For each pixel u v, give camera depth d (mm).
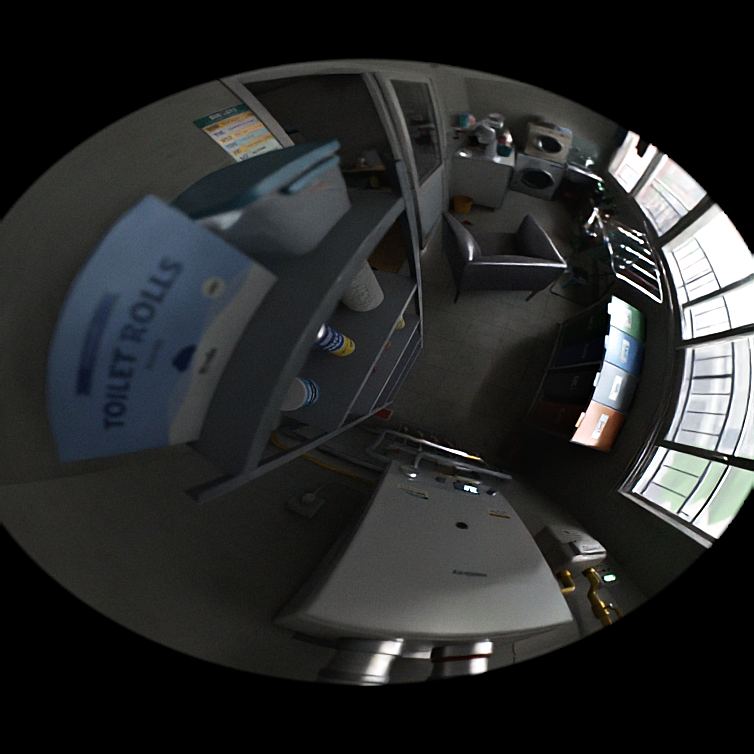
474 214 1771
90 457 110
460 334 1743
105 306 99
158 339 164
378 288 532
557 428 1055
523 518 668
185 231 120
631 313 746
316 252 255
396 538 276
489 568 189
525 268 1029
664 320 553
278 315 256
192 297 175
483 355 1686
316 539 402
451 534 305
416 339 1327
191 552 207
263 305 264
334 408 607
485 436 1619
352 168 1208
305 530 429
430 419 1738
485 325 1699
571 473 954
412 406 1782
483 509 434
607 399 781
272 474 673
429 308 1819
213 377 259
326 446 1016
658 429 493
